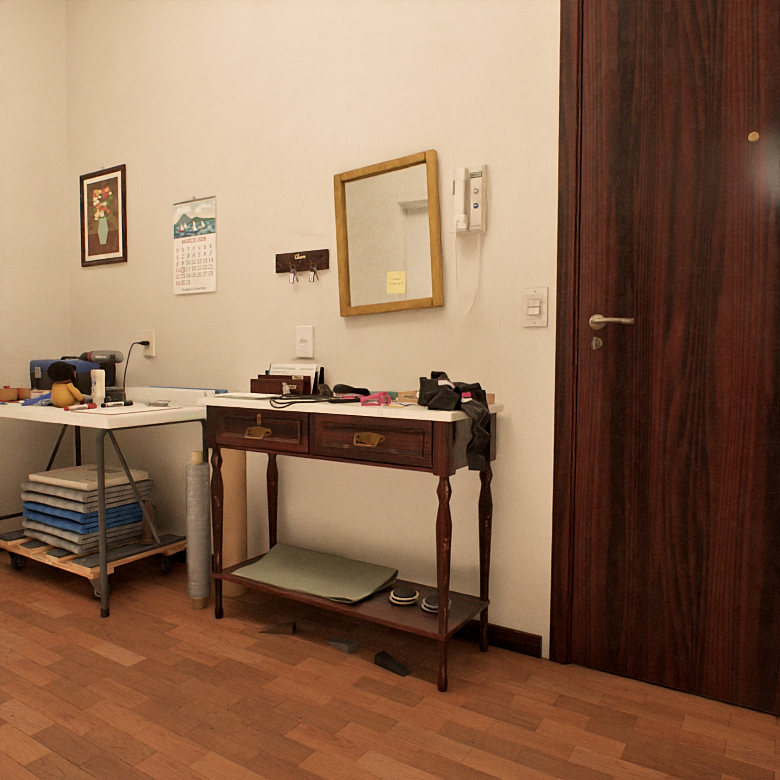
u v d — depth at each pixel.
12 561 2.717
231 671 1.878
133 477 2.657
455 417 1.693
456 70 2.039
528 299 1.938
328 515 2.408
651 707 1.688
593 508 1.871
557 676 1.855
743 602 1.668
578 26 1.820
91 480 2.535
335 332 2.349
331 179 2.327
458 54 2.032
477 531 2.076
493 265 2.003
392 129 2.178
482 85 1.993
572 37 1.823
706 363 1.691
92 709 1.666
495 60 1.966
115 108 2.992
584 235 1.848
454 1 2.031
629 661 1.834
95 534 2.502
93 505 2.472
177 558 2.873
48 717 1.625
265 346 2.541
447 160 2.071
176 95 2.758
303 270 2.398
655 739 1.545
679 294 1.719
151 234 2.888
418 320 2.158
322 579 2.174
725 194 1.647
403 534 2.231
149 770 1.422
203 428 2.625
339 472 2.370
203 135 2.678
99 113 3.060
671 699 1.727
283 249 2.467
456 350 2.086
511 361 1.986
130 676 1.841
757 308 1.620
